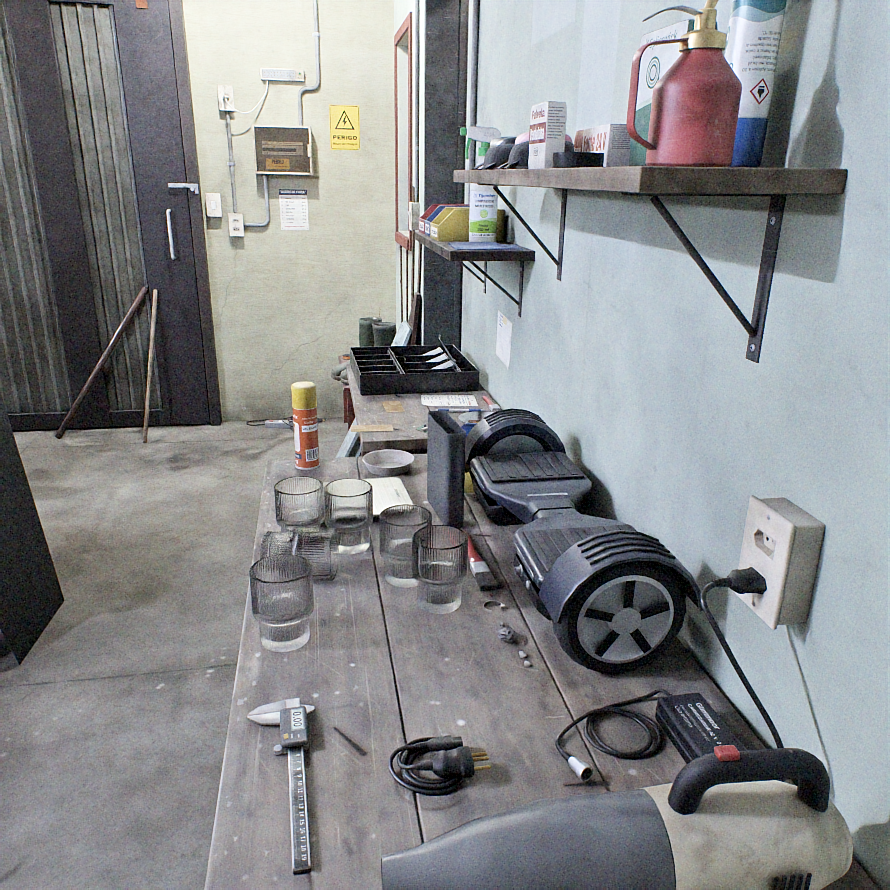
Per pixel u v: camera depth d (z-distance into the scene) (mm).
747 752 631
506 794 771
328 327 4411
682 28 828
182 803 1778
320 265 4286
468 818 742
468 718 877
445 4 2961
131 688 2167
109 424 4318
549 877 682
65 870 1609
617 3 1173
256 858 696
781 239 791
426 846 711
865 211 672
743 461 877
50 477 3635
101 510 3292
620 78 1172
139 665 2268
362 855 701
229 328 4318
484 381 2200
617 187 707
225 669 2254
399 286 4222
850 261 692
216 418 4400
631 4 1124
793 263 773
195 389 4333
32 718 2047
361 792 771
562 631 919
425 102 3065
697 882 603
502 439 1388
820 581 752
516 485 1246
